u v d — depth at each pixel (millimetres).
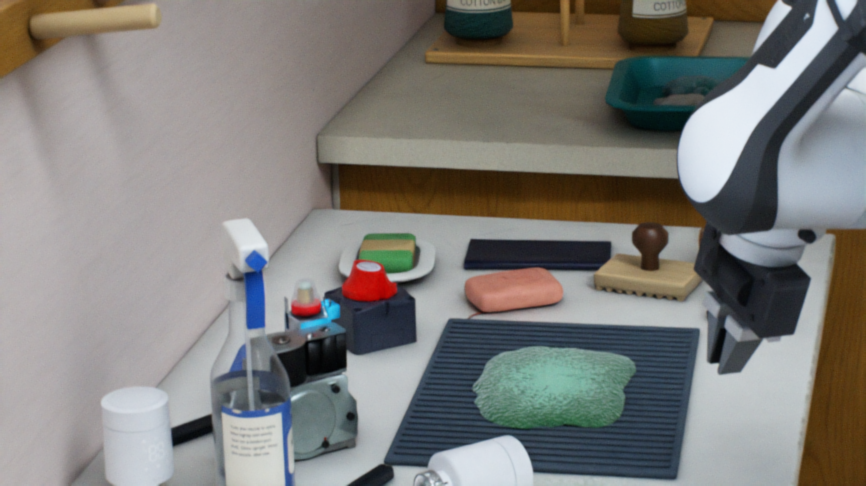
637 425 1920
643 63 2704
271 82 2371
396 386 2037
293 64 2449
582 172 2491
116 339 1953
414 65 2844
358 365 2088
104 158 1902
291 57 2440
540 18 3007
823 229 1603
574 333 2136
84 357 1880
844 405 2571
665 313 2198
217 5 2180
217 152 2203
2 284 1704
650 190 2538
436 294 2266
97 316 1905
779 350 2098
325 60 2578
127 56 1944
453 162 2523
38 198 1765
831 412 2577
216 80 2189
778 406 1971
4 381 1718
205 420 1946
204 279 2184
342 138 2544
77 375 1866
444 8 3118
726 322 1656
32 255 1759
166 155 2056
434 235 2445
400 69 2826
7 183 1704
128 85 1950
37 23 1667
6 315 1715
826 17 1360
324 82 2578
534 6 3087
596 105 2640
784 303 1611
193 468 1876
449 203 2600
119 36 1922
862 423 2573
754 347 1669
